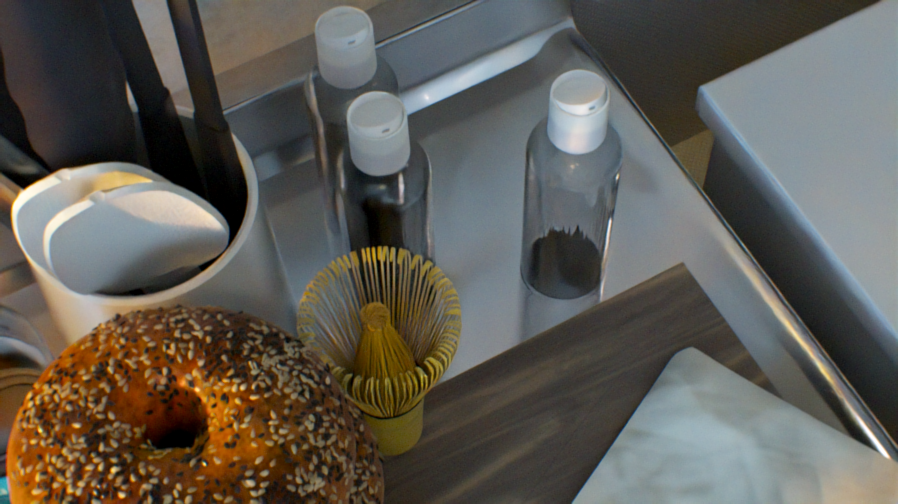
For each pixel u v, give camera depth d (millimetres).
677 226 673
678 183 681
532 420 628
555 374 638
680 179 683
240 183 554
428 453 621
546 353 643
